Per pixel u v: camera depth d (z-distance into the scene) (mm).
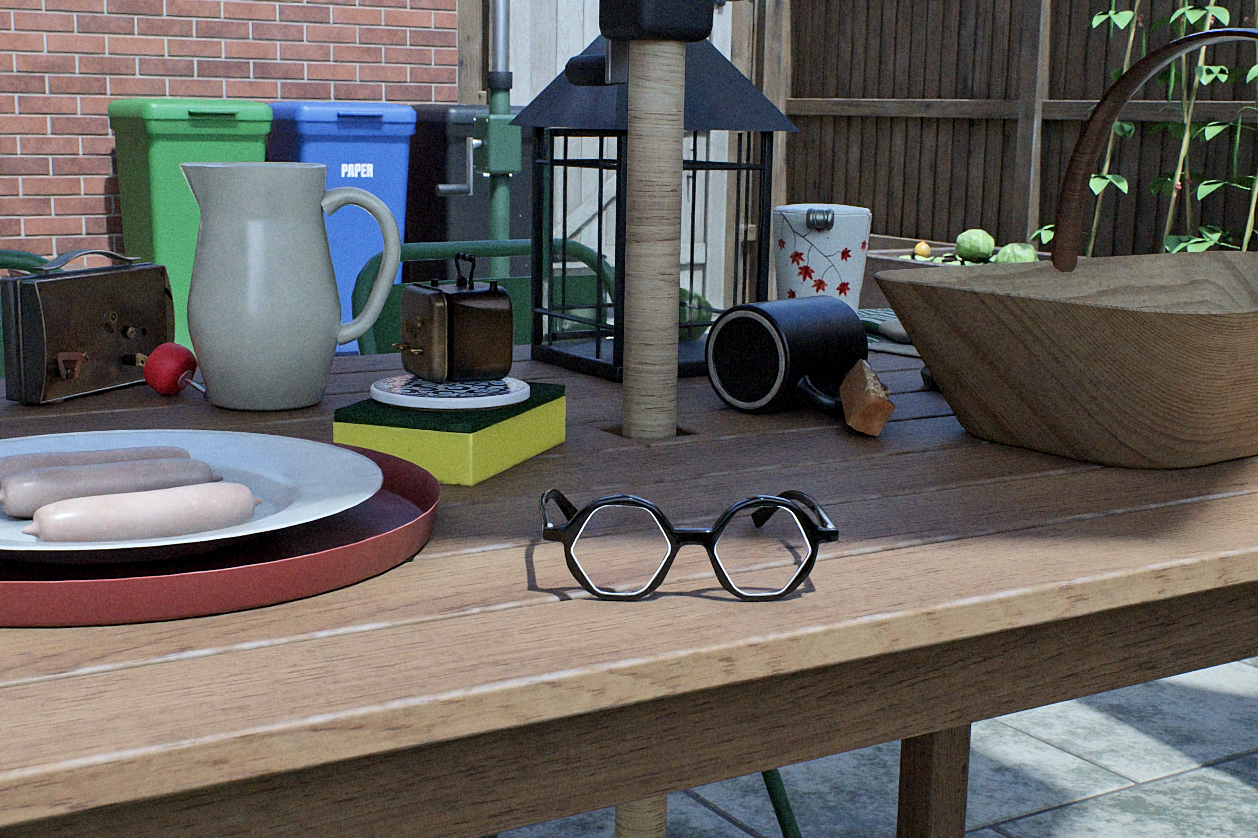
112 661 664
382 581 783
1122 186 5383
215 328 1185
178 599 713
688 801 2353
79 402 1233
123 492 862
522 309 2165
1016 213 6689
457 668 663
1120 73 5501
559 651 687
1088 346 1027
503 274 4037
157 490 810
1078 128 6471
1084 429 1067
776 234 1487
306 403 1222
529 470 1029
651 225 1122
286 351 1192
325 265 1213
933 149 7177
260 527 778
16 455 880
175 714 608
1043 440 1102
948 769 1837
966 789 1857
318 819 676
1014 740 2606
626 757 752
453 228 6550
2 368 1882
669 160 1116
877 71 7444
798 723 802
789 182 8054
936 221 7208
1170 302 1378
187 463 882
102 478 857
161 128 5844
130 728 593
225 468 935
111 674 649
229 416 1188
